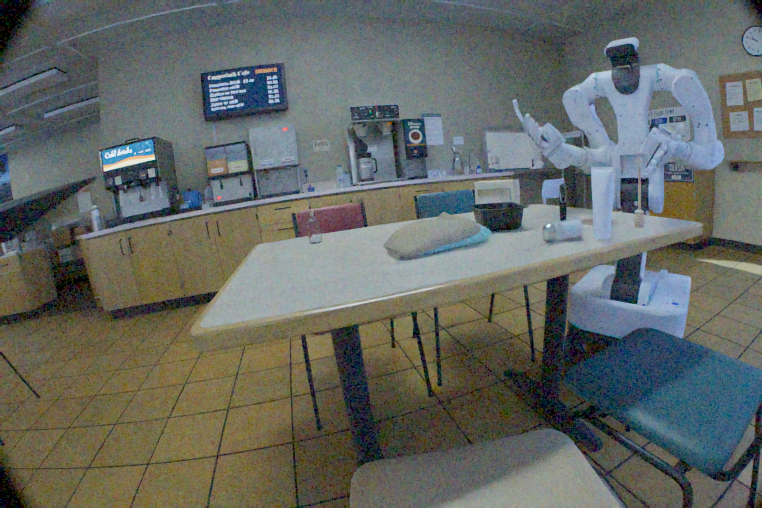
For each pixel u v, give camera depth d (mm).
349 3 2989
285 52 3194
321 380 1524
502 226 815
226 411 1304
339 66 3406
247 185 3018
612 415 535
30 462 808
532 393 1184
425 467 480
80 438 1026
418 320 2097
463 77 3865
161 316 2619
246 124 3249
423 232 670
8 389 1308
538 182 4524
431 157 3961
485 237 699
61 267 4768
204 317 427
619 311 1097
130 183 2486
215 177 2820
